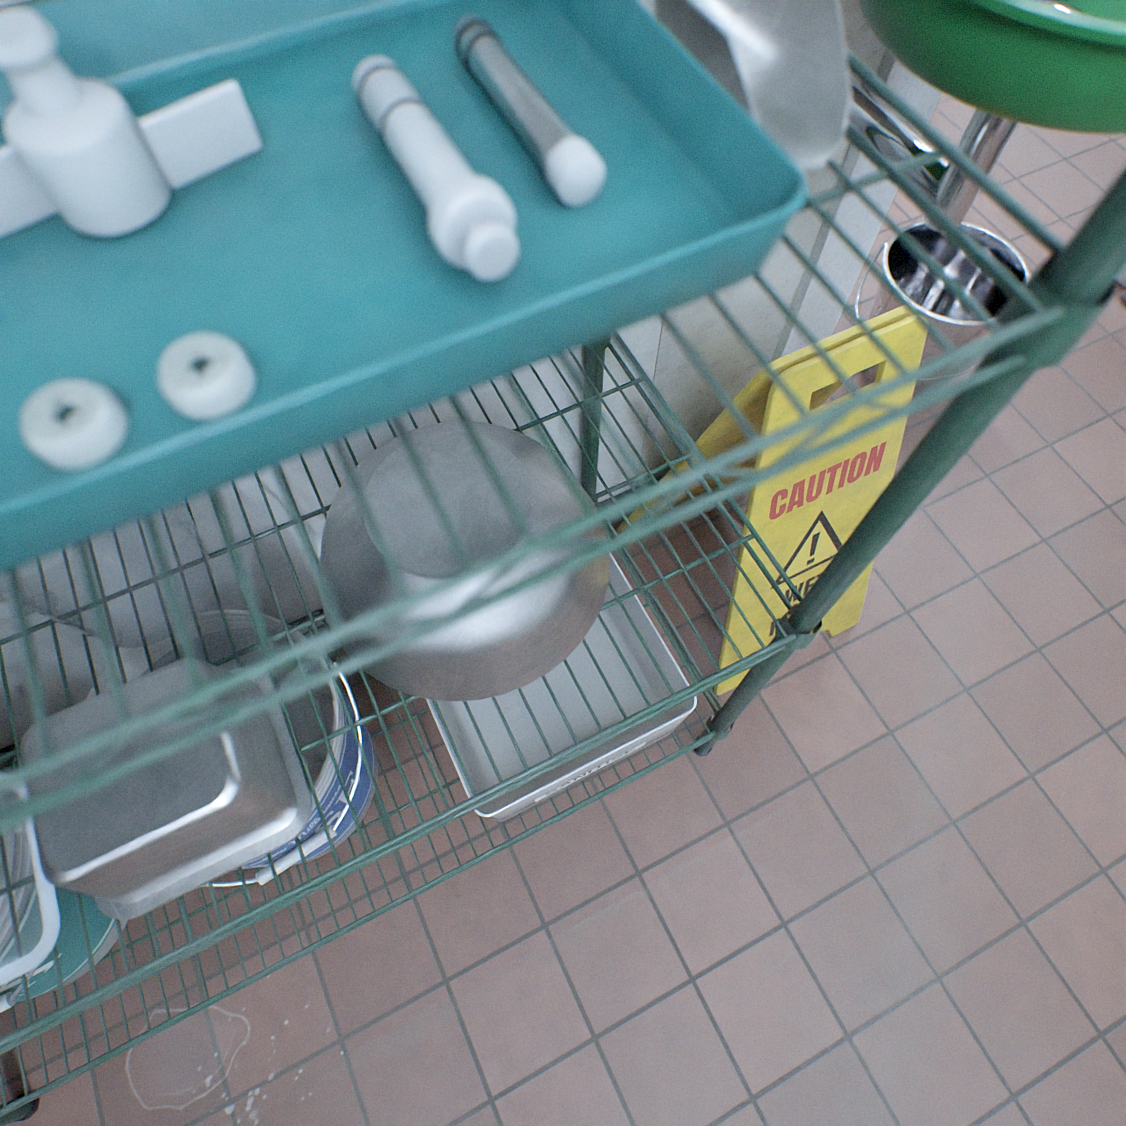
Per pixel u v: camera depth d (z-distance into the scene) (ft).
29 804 0.800
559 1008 3.420
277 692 0.861
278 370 0.946
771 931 3.557
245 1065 3.325
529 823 3.771
